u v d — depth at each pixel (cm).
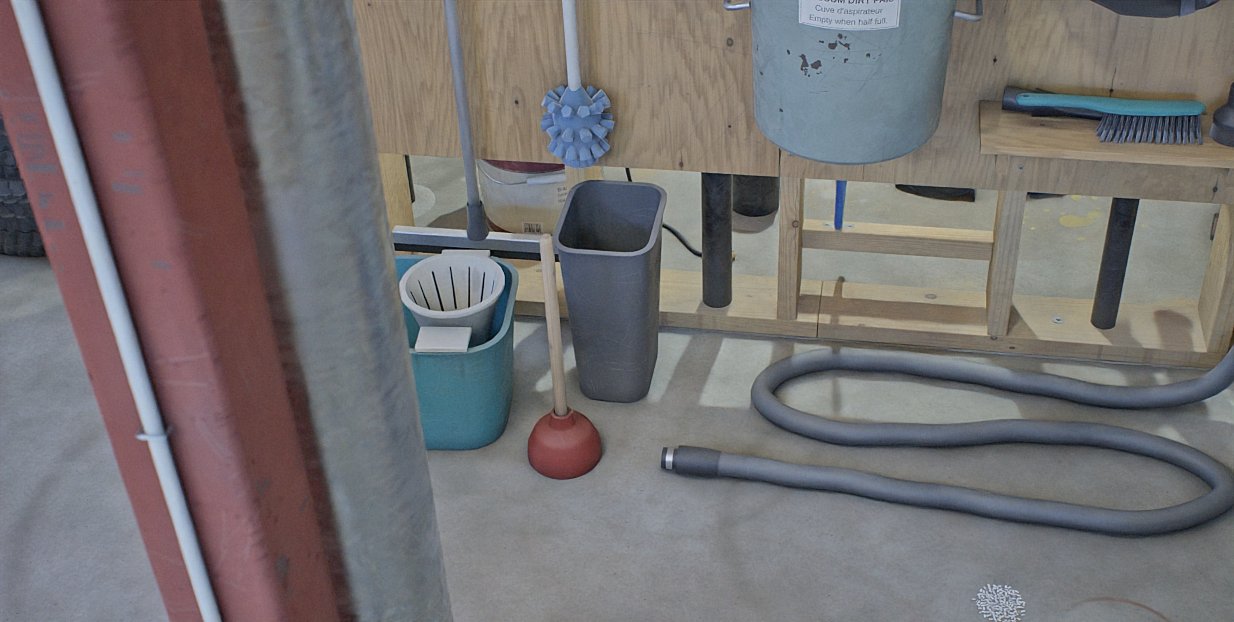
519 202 315.4
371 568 102.3
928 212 329.1
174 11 68.1
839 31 214.6
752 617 240.3
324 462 95.8
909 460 267.5
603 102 262.5
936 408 278.2
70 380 294.8
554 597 245.3
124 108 66.2
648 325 273.0
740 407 280.5
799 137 228.8
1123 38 245.4
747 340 296.2
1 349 303.6
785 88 225.4
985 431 267.6
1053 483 261.5
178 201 69.9
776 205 330.5
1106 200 330.2
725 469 263.1
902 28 214.8
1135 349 283.9
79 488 270.3
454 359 258.2
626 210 279.8
